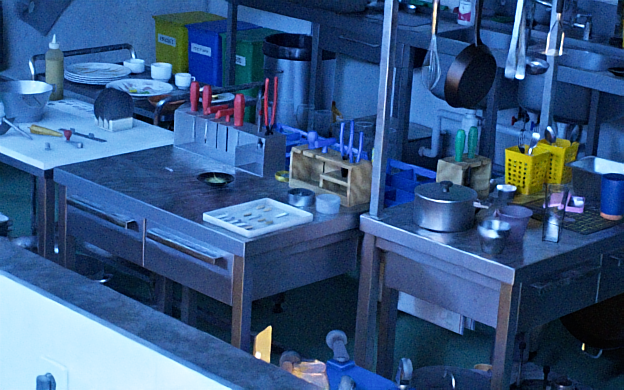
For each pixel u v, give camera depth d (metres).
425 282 4.313
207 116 4.891
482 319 4.182
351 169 4.416
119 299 2.812
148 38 8.879
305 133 5.599
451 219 4.259
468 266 4.117
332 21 7.395
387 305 4.674
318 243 4.345
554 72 4.847
